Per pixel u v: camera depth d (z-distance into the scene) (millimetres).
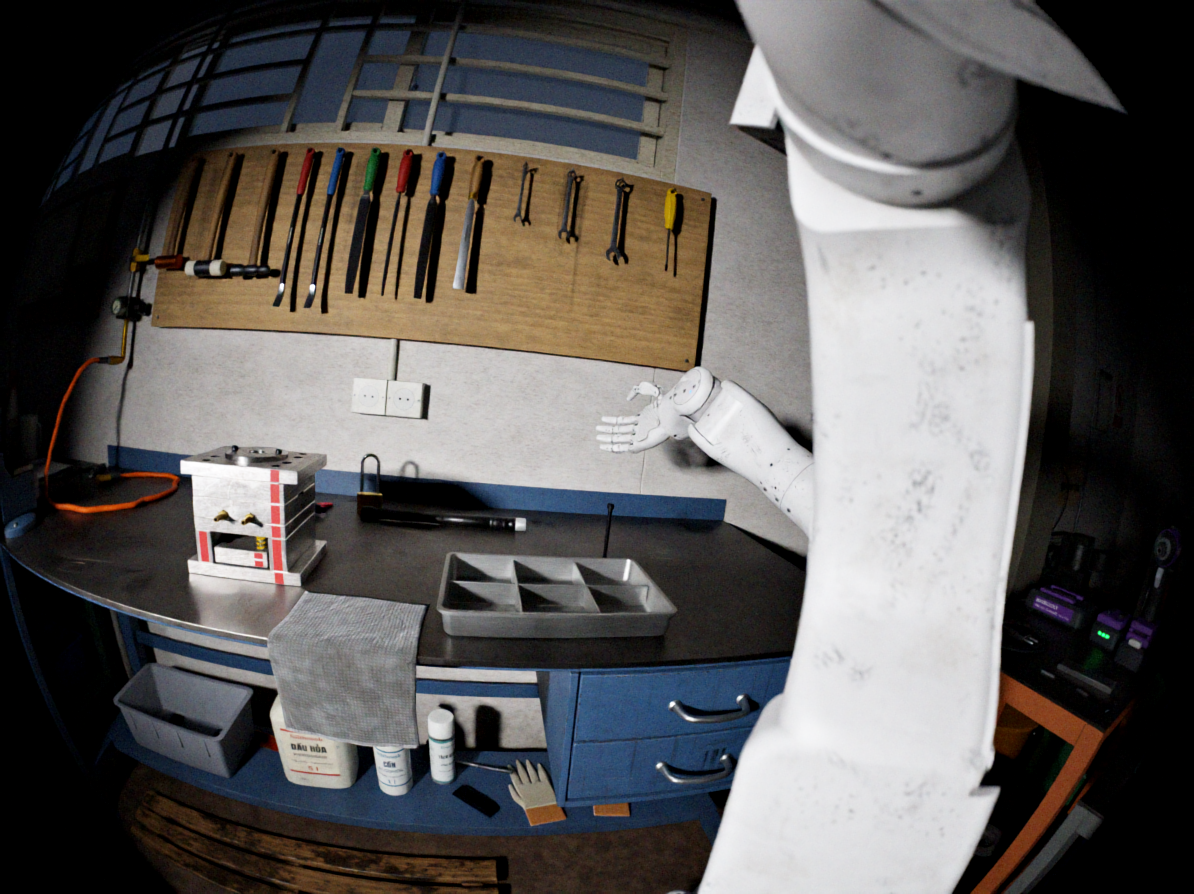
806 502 535
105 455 923
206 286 917
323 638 483
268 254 946
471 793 990
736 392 622
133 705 767
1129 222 1839
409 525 955
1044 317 1209
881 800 160
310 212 955
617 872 953
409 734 507
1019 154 125
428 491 1146
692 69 1132
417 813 902
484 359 1138
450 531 957
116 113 721
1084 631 607
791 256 1269
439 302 1057
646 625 612
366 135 997
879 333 182
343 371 1068
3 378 675
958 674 166
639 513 1270
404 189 959
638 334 1167
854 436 202
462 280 1015
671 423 749
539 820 943
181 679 928
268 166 871
